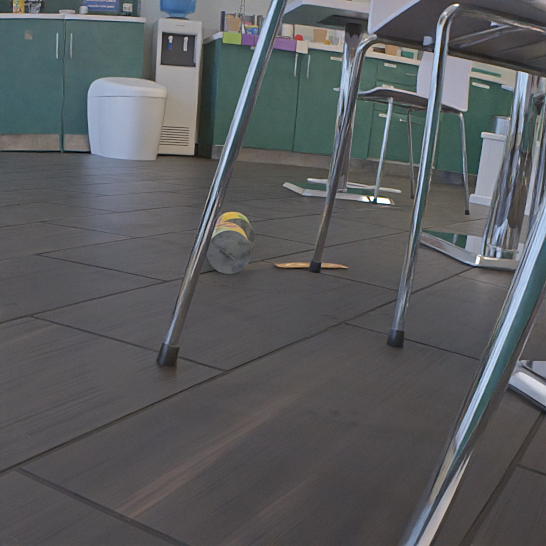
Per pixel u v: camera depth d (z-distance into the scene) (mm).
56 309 939
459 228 2204
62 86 4475
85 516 479
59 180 2691
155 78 4575
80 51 4368
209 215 679
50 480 520
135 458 558
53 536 455
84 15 4227
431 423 655
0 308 935
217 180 664
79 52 4371
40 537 454
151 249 1370
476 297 1203
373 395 711
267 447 587
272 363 781
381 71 4551
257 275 1204
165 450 573
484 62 986
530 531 487
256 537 465
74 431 597
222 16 4578
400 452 593
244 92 622
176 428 612
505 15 685
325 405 678
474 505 517
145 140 4102
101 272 1159
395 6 978
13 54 4328
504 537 478
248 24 4611
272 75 4521
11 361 747
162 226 1659
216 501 504
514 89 1474
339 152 1111
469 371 808
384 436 621
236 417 640
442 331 963
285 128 4718
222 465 554
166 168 3594
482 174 3392
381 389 729
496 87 4644
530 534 483
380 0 973
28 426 603
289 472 549
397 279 1275
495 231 1640
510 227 1608
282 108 4644
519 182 1550
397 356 837
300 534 470
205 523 478
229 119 4655
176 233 1572
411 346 881
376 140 4808
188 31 4413
